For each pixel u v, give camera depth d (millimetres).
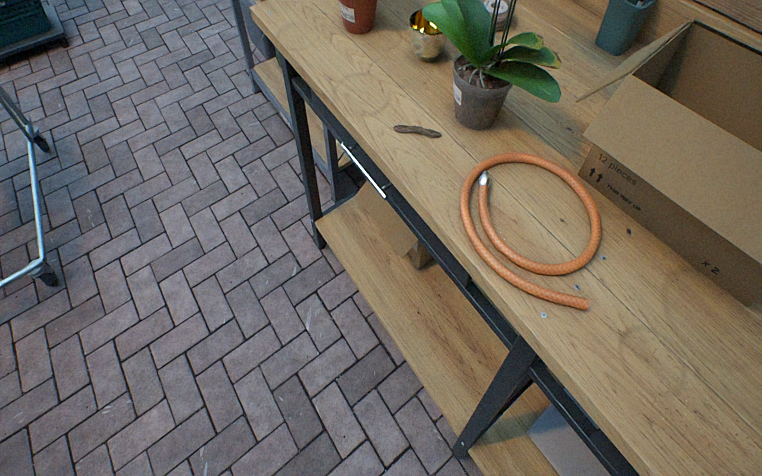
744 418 514
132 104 2229
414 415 1387
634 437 503
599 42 927
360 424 1377
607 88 855
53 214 1836
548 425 1173
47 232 1788
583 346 563
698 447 497
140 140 2082
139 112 2194
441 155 754
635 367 548
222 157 2018
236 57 2453
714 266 603
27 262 1705
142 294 1627
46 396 1420
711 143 518
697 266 624
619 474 618
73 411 1395
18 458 1321
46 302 1609
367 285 1440
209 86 2313
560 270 611
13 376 1457
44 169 1979
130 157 2020
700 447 497
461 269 766
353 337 1532
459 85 733
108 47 2507
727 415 516
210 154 2029
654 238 657
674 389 533
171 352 1503
